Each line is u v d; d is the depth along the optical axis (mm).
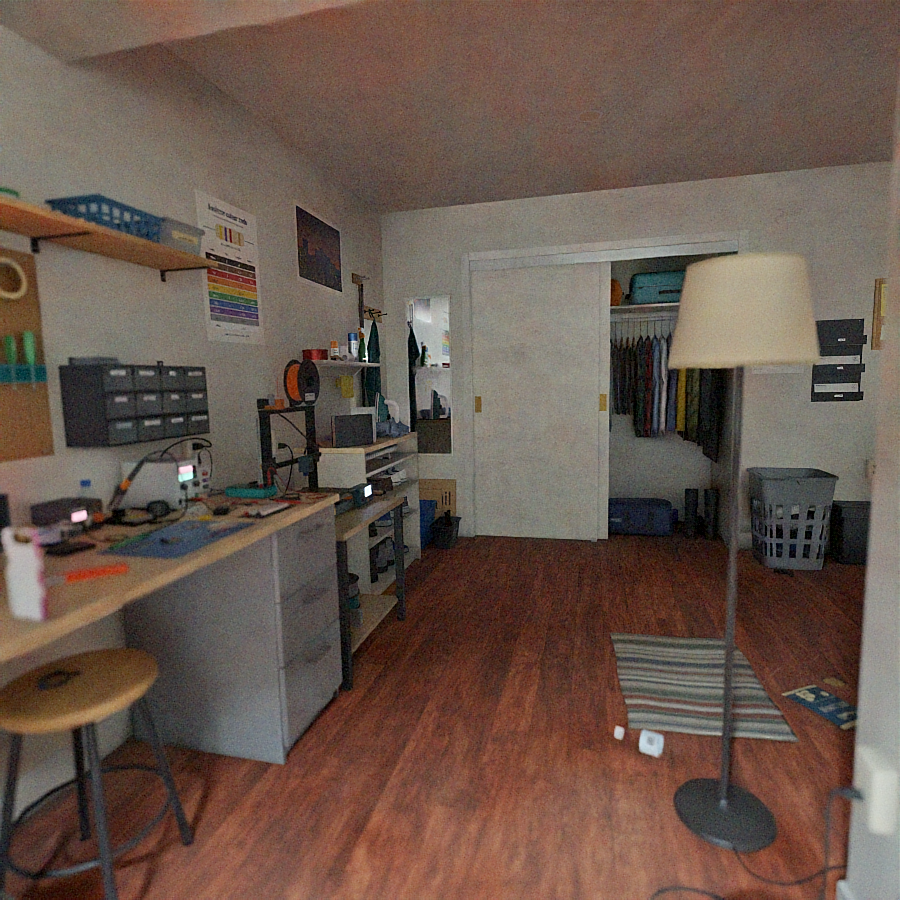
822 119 2810
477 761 1760
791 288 1233
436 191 3737
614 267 4521
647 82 2417
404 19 1959
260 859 1415
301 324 3061
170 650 1824
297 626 1805
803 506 3344
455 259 4094
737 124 2844
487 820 1523
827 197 3478
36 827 1536
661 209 3717
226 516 1732
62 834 1509
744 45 2163
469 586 3261
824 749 1777
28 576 982
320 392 3280
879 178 3400
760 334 1227
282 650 1721
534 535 4206
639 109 2659
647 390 4061
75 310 1724
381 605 2705
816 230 3513
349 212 3654
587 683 2194
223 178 2409
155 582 1194
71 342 1712
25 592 990
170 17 1488
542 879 1339
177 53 2127
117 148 1872
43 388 1602
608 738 1857
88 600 1067
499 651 2470
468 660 2397
